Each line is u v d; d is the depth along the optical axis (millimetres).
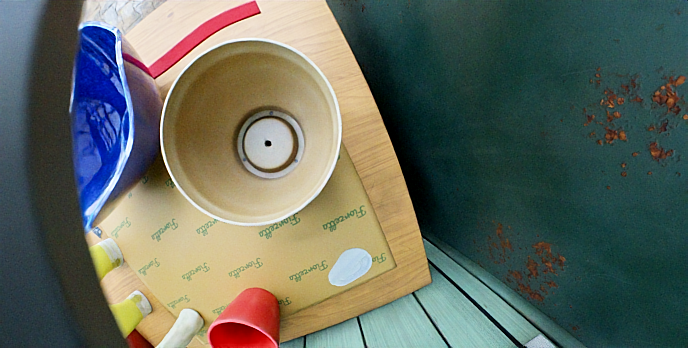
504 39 89
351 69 213
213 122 187
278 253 293
